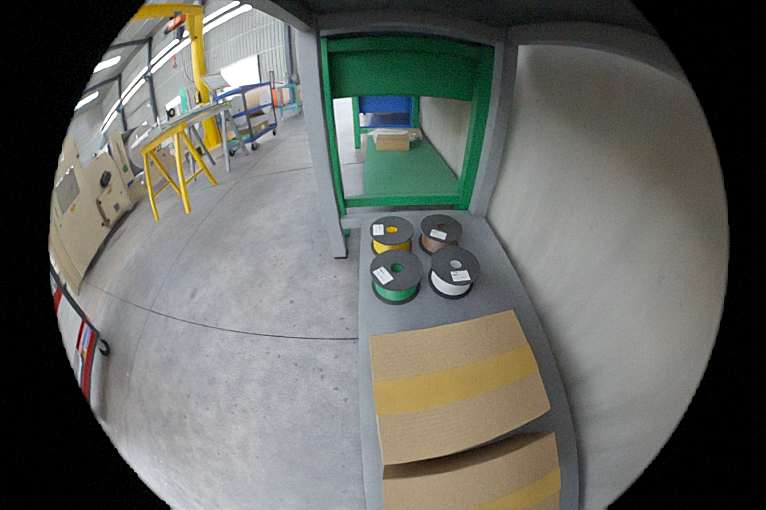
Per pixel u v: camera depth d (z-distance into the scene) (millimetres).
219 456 226
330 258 811
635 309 169
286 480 240
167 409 255
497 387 221
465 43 433
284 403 414
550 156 392
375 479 195
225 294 659
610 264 244
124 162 1144
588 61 167
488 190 639
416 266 468
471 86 544
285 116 4309
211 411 331
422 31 376
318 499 213
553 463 107
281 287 703
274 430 349
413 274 451
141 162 1651
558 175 378
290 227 958
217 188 1391
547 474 96
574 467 114
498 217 693
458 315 438
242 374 452
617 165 202
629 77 91
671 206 92
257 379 451
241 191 1291
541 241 470
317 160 535
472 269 458
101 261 666
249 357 497
